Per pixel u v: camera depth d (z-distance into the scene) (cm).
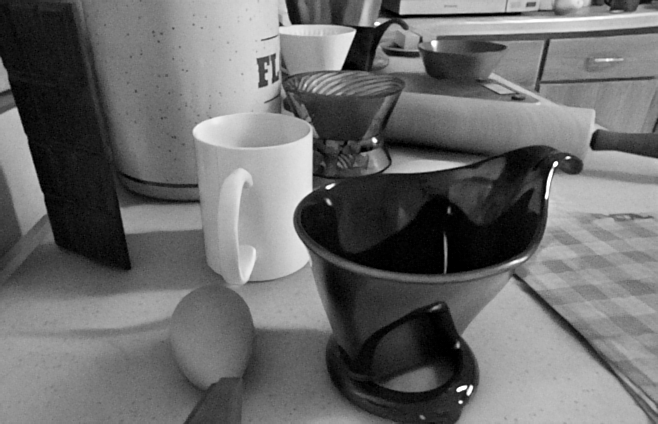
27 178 38.9
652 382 26.4
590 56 185.9
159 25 38.6
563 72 187.7
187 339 24.2
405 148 59.0
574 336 29.6
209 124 35.3
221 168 30.8
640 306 31.7
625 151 51.0
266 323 30.2
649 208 44.8
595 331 29.5
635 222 41.7
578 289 33.1
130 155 44.5
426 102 56.5
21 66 31.4
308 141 32.4
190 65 39.9
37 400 25.3
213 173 31.3
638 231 40.2
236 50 41.1
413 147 59.4
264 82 44.3
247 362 25.0
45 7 28.5
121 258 34.8
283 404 24.8
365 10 95.8
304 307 31.6
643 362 27.5
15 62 31.7
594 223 41.3
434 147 58.3
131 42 39.5
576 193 47.6
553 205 45.1
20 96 32.8
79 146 31.8
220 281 34.2
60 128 32.2
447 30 176.6
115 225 33.7
